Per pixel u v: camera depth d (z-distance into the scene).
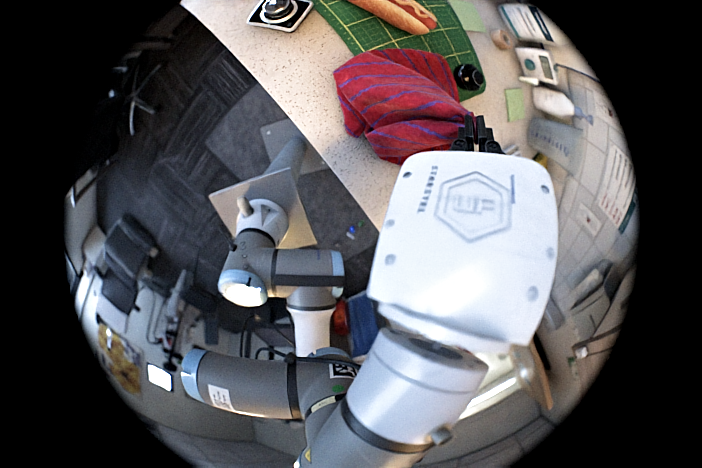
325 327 0.272
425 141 0.172
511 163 0.066
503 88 0.188
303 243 0.463
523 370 0.590
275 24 0.100
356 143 0.248
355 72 0.159
